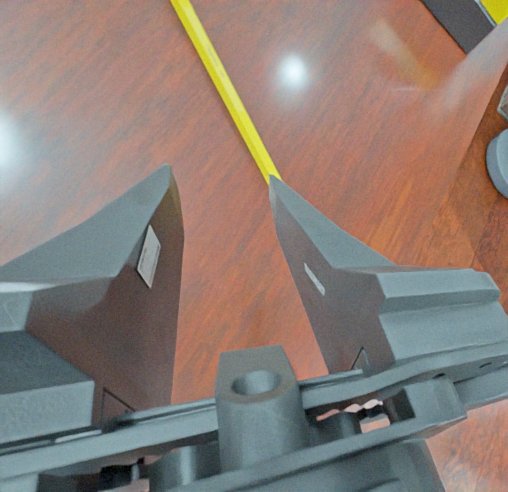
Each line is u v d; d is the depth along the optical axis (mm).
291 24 181
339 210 197
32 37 125
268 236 174
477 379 86
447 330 62
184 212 153
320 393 55
